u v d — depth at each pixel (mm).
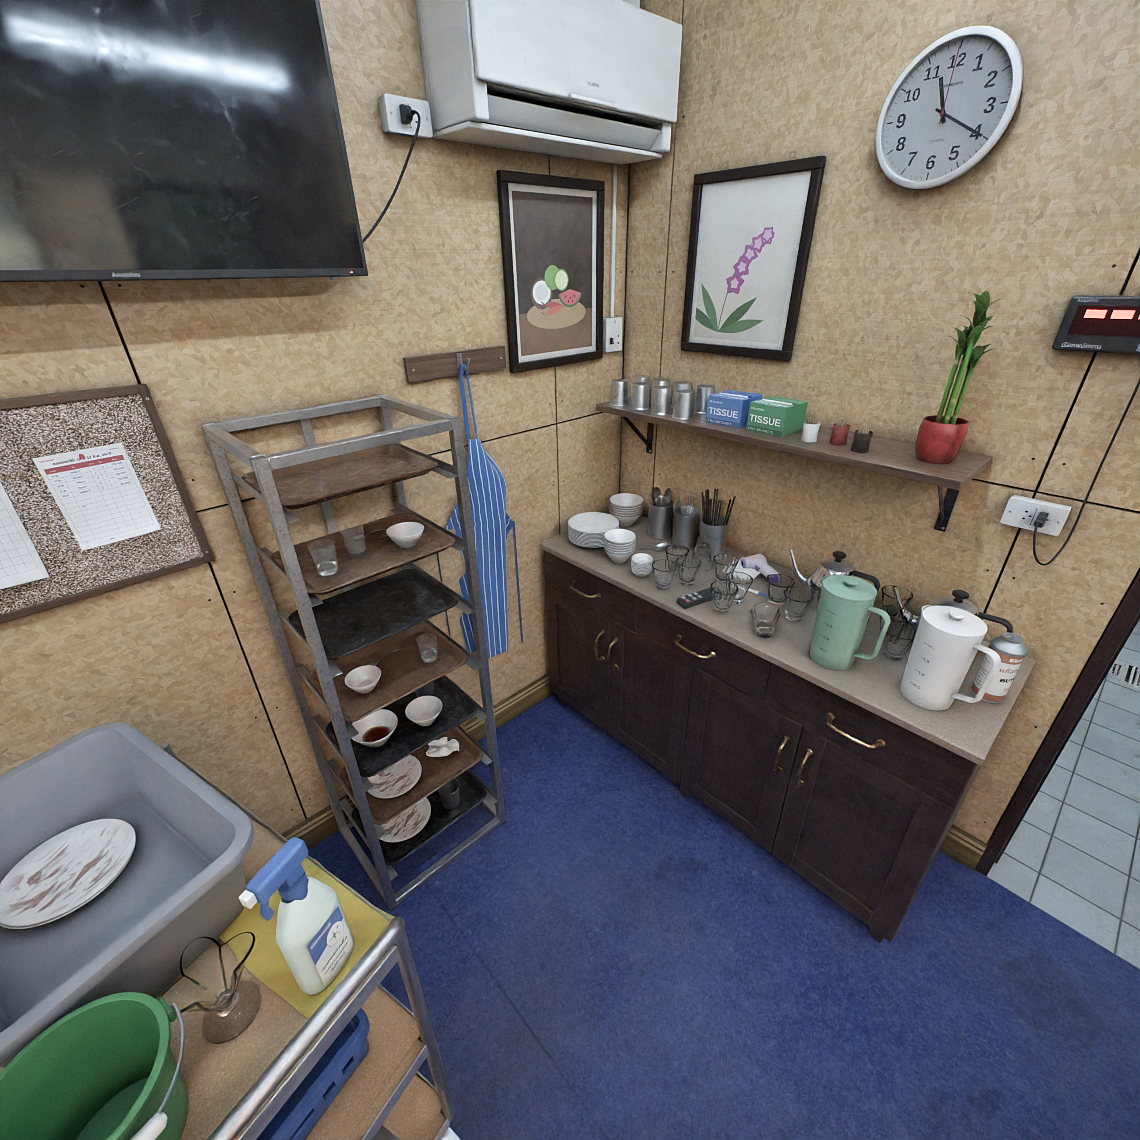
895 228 1432
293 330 1385
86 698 1356
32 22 889
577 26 1385
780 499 1927
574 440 2189
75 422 1161
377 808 1721
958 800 1307
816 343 1666
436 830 1877
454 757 1894
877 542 1735
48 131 935
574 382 2084
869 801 1496
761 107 1563
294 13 1094
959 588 1610
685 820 2046
